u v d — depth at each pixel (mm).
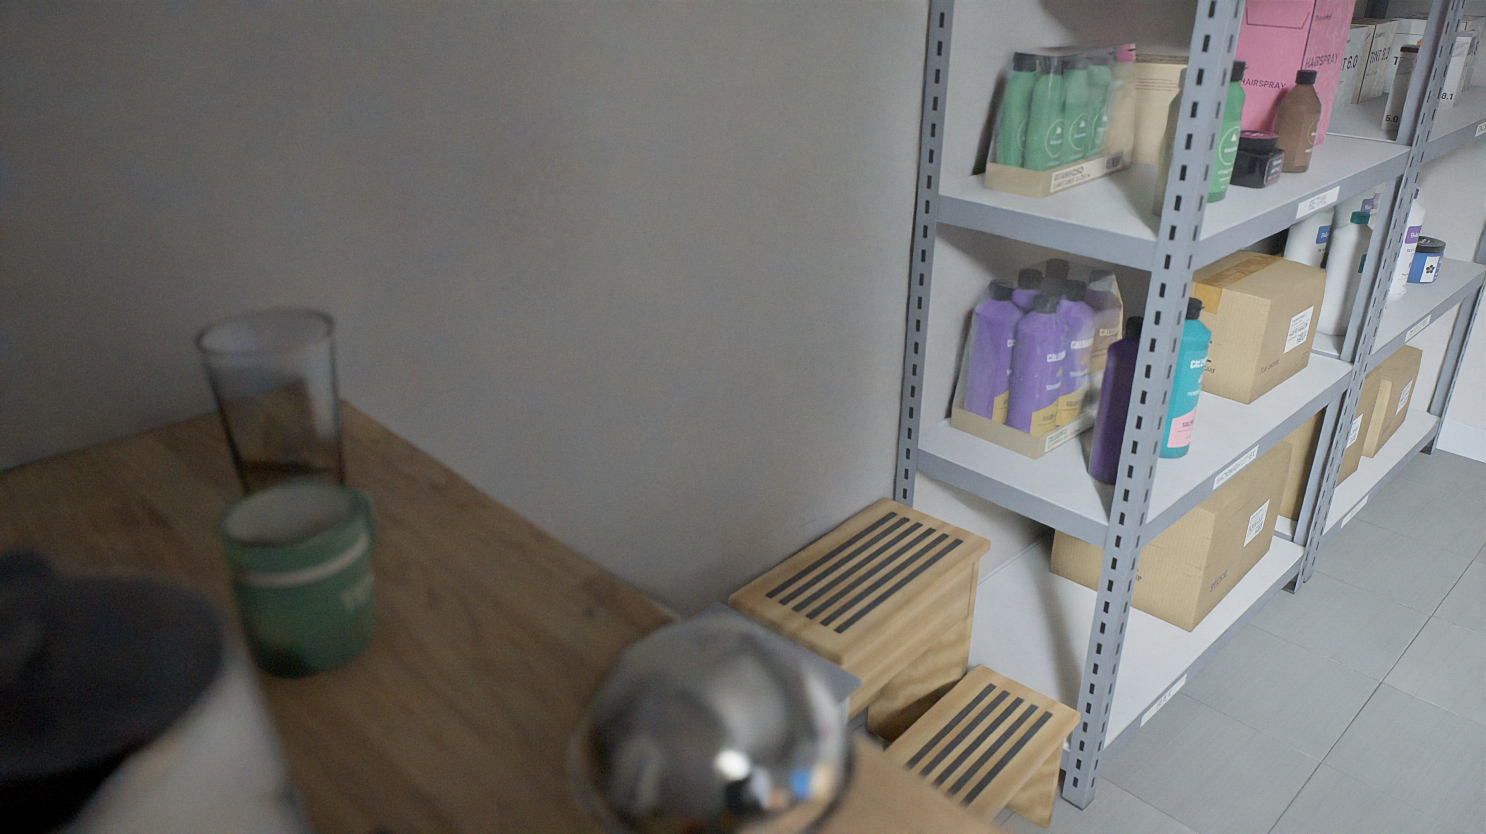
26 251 852
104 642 320
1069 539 2151
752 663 459
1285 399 1966
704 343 1425
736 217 1395
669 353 1385
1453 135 2093
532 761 587
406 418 1141
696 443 1474
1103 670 1641
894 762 588
